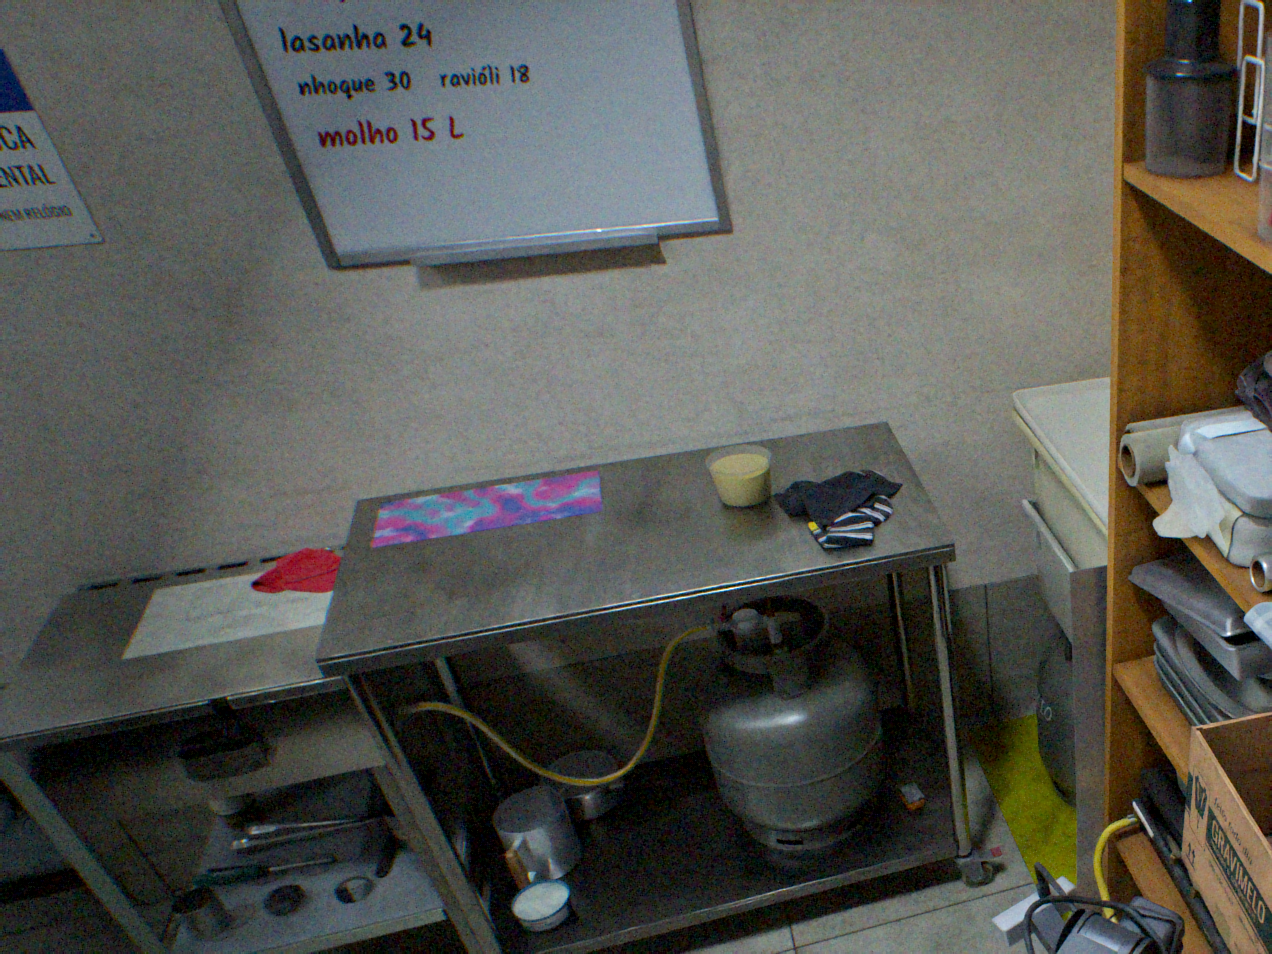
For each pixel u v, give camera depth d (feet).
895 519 6.919
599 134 6.627
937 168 7.441
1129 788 6.785
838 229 7.445
